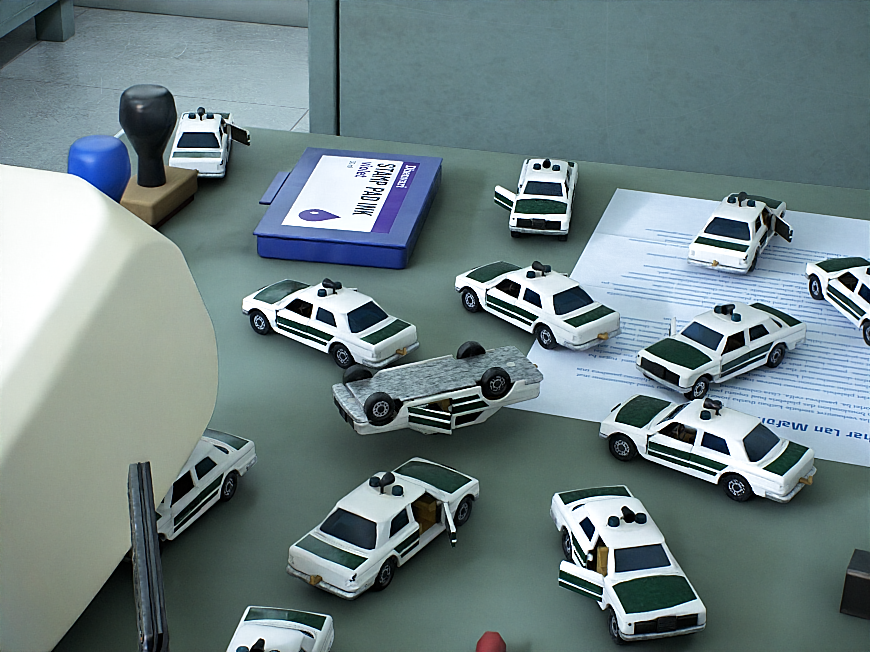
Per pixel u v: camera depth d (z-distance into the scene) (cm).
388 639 53.3
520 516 59.7
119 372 50.6
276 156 90.0
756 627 54.4
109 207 50.9
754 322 68.5
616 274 77.8
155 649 35.9
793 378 69.3
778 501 59.8
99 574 51.8
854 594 54.7
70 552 50.2
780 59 92.1
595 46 94.0
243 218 82.6
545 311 70.5
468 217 83.3
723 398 67.6
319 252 77.8
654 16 92.6
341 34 97.0
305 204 80.8
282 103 323.4
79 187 51.6
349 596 54.0
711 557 57.8
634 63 93.9
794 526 59.6
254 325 71.7
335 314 68.7
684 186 87.6
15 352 47.5
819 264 75.5
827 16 90.5
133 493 41.3
